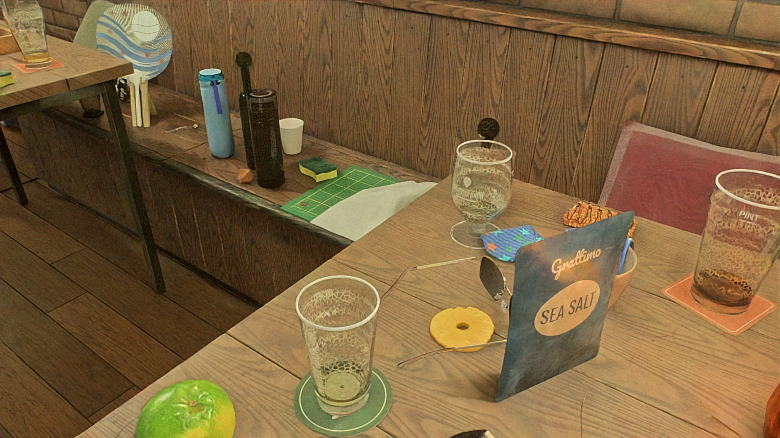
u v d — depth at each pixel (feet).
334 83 5.658
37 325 5.736
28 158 8.961
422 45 4.935
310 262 4.917
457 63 4.792
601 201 4.005
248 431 1.729
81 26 7.318
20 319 5.810
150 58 6.050
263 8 5.901
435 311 2.197
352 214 4.683
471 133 4.926
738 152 3.695
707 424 1.759
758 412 1.798
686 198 3.660
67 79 4.558
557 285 1.641
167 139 5.969
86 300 6.067
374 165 5.477
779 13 3.529
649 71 3.945
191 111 6.643
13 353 5.408
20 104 4.465
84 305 5.998
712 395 1.855
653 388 1.879
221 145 5.487
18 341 5.544
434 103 5.050
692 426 1.752
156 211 6.250
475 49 4.656
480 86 4.734
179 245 6.260
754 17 3.613
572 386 1.884
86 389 5.043
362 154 5.683
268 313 2.183
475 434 1.539
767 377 1.921
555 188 4.630
